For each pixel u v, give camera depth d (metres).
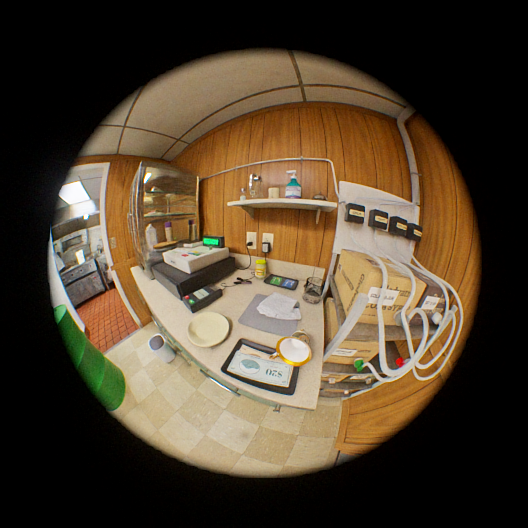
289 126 0.392
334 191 0.475
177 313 0.355
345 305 0.303
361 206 0.367
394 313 0.186
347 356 0.293
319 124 0.321
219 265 0.614
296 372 0.199
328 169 0.440
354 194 0.407
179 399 0.339
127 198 0.559
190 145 0.665
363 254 0.383
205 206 0.833
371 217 0.378
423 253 0.238
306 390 0.152
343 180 0.431
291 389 0.157
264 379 0.185
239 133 0.509
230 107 0.312
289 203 0.457
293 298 0.517
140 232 0.418
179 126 0.354
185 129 0.422
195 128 0.456
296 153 0.466
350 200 0.427
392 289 0.180
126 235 0.676
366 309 0.226
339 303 0.340
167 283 0.421
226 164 0.641
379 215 0.338
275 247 0.717
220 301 0.468
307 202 0.409
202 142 0.625
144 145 0.341
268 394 0.150
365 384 0.277
